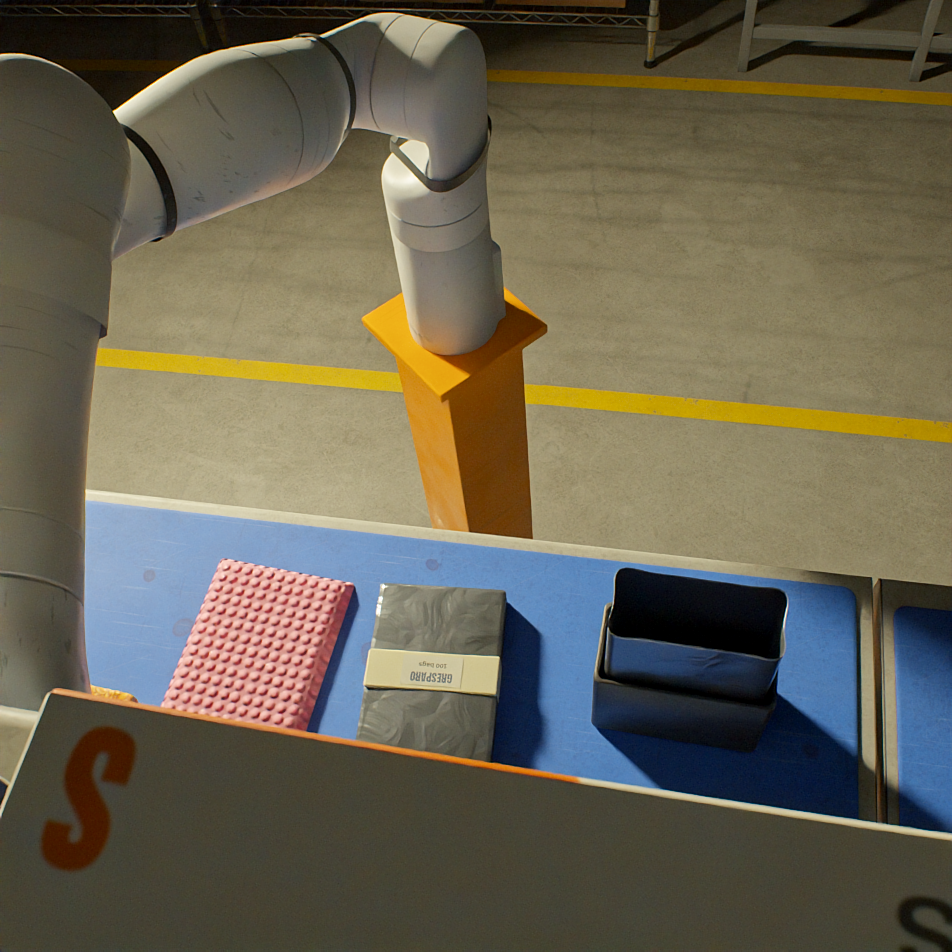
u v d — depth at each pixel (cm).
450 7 293.6
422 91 77.7
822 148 249.5
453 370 102.7
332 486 208.9
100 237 45.2
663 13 283.8
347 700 86.4
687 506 199.4
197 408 222.7
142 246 251.4
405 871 13.4
